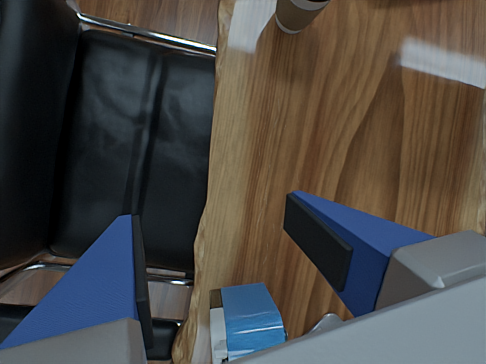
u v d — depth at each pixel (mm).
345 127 416
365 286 69
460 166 446
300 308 412
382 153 425
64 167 597
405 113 430
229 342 286
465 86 444
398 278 58
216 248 391
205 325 391
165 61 631
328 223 80
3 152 445
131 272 56
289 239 407
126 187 611
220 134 388
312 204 87
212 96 629
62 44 514
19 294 1049
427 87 434
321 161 411
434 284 51
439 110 438
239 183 394
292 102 403
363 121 420
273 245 403
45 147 518
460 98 443
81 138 594
